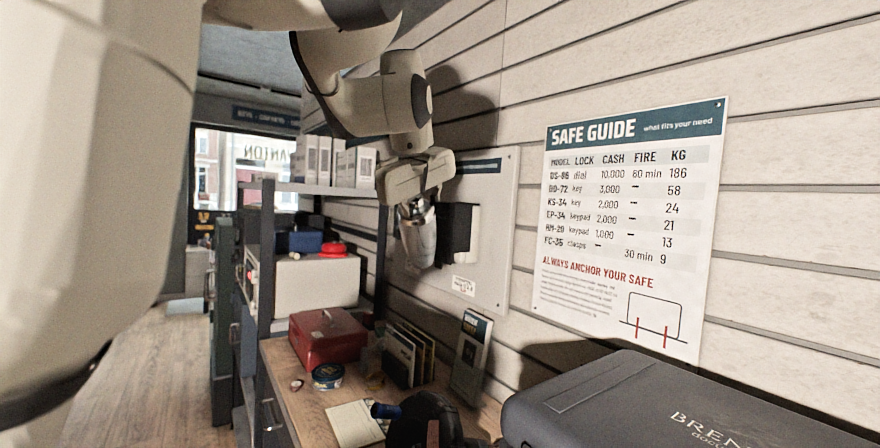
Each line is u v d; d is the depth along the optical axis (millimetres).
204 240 3941
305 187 1171
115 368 2456
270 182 1102
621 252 616
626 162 611
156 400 2128
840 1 413
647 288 579
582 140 683
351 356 997
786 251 448
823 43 424
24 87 75
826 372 418
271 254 1123
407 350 887
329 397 825
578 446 286
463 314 900
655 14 592
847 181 407
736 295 488
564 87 726
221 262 1871
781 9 455
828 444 305
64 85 81
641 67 599
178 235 3899
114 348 2743
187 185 3907
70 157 83
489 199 879
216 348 1912
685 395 372
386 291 1392
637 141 597
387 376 938
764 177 466
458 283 977
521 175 818
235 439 1733
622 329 612
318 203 2115
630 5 616
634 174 600
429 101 575
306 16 186
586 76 685
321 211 2149
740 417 338
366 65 1601
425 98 546
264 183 1092
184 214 3914
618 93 631
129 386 2253
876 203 389
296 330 1028
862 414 394
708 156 513
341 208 1848
